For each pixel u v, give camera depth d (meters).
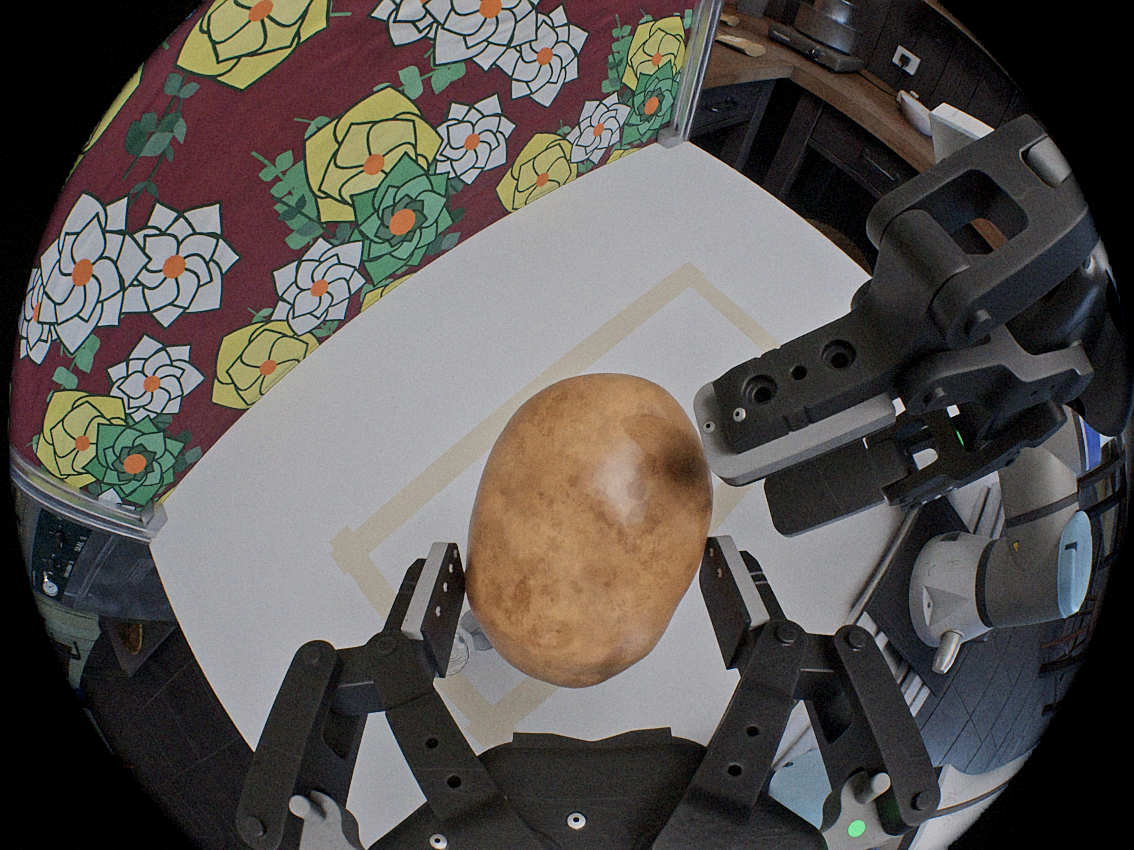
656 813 0.051
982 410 0.072
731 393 0.075
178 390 0.310
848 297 0.502
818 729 0.076
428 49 0.256
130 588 0.497
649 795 0.054
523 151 0.445
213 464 0.388
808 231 0.545
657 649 0.347
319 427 0.409
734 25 0.785
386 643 0.083
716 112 0.712
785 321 0.478
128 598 0.502
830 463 0.120
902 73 0.722
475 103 0.343
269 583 0.348
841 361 0.067
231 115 0.180
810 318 0.482
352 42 0.204
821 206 1.403
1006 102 0.391
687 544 0.109
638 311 0.470
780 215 0.552
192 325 0.283
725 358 0.454
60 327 0.139
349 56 0.214
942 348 0.051
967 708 0.838
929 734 0.826
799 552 0.380
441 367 0.438
